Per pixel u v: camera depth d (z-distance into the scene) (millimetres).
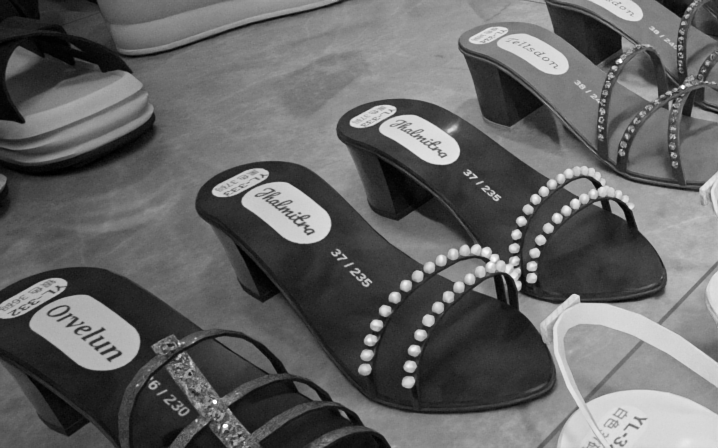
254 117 739
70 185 664
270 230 499
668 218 573
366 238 513
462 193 554
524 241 544
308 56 842
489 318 493
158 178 664
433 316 440
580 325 491
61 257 585
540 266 498
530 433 428
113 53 709
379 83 780
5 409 469
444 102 739
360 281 496
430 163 561
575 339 482
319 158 673
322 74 804
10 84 717
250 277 520
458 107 730
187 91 792
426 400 442
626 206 544
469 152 577
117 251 586
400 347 475
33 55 749
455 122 591
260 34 897
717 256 536
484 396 439
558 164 641
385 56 830
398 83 777
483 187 563
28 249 595
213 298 536
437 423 438
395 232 582
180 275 558
